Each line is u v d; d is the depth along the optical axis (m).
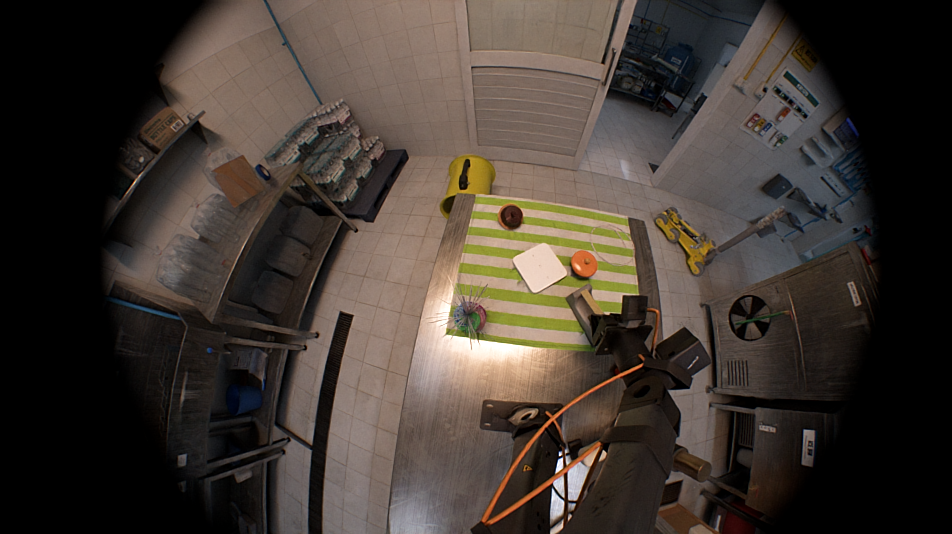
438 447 0.348
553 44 0.866
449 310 0.490
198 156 0.475
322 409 0.962
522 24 0.779
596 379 0.405
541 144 1.625
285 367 1.064
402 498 0.281
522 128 1.508
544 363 0.430
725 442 0.691
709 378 0.948
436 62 1.064
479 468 0.326
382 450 0.880
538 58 0.946
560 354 0.437
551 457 0.202
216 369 0.459
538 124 1.442
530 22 0.760
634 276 0.511
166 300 0.358
